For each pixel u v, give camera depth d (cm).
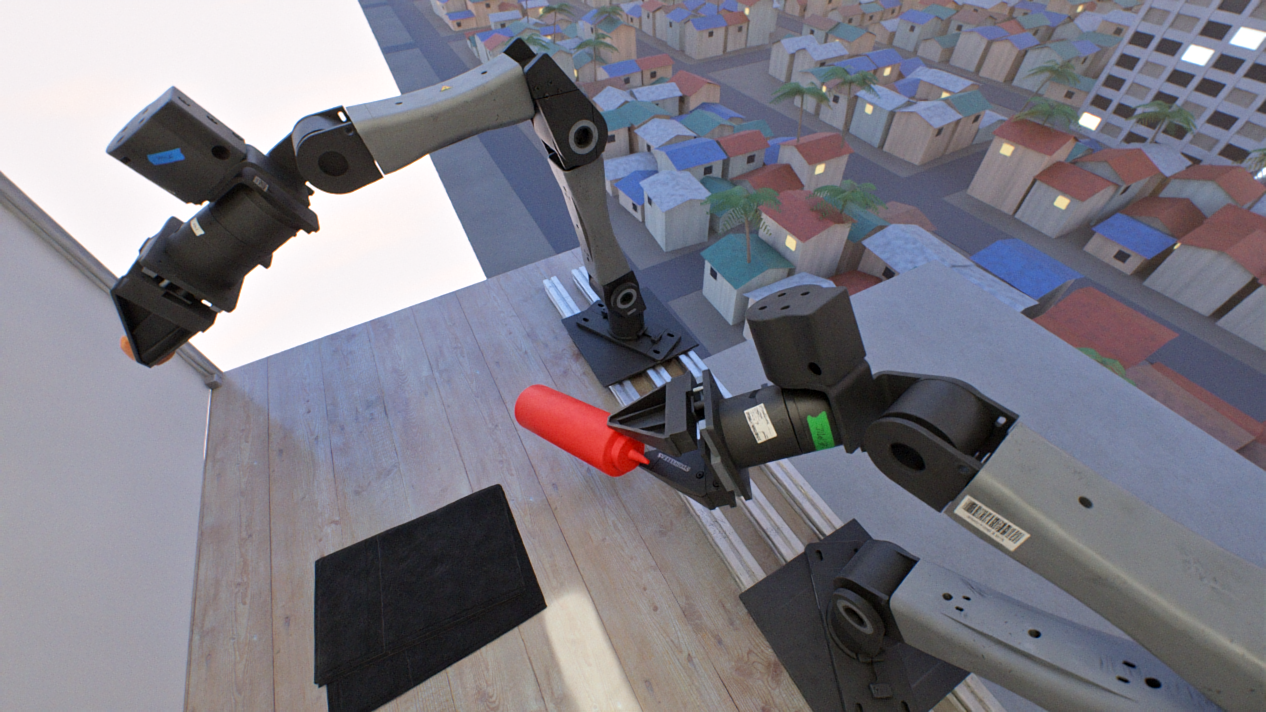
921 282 216.4
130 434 62.1
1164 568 22.2
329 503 68.7
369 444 75.2
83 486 52.4
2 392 47.9
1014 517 25.0
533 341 89.3
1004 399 171.4
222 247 41.8
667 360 84.8
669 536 63.7
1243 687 20.0
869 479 152.7
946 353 187.2
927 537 139.6
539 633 56.4
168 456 67.2
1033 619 33.1
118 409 62.0
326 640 56.0
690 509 64.9
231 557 63.8
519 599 58.7
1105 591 22.9
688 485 41.7
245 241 42.4
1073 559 23.4
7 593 40.8
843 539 58.9
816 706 47.8
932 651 38.0
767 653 54.2
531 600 58.6
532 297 97.8
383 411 79.6
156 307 40.3
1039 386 174.7
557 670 53.8
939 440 26.9
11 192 57.2
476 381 83.2
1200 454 153.6
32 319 55.0
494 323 93.0
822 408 34.9
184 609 58.4
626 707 51.3
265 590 60.8
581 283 95.5
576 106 49.9
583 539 63.8
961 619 35.5
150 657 51.3
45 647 41.9
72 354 58.5
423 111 43.6
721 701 51.3
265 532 66.0
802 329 31.4
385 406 80.2
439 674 53.9
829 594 53.8
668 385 40.3
